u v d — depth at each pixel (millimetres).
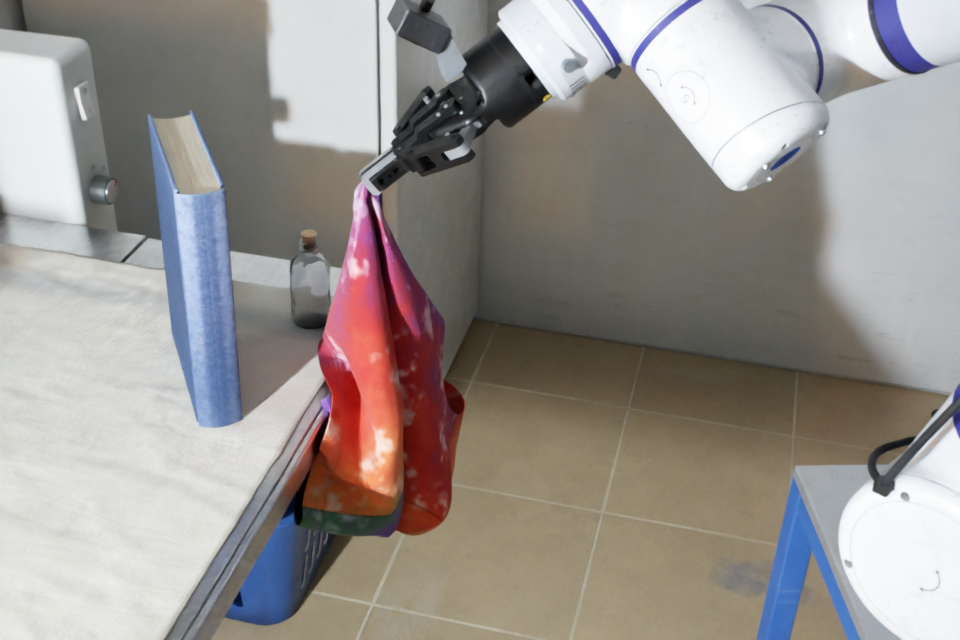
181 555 951
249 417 1098
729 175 969
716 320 2627
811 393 2574
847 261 2478
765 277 2543
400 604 2037
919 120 2288
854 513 949
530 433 2433
